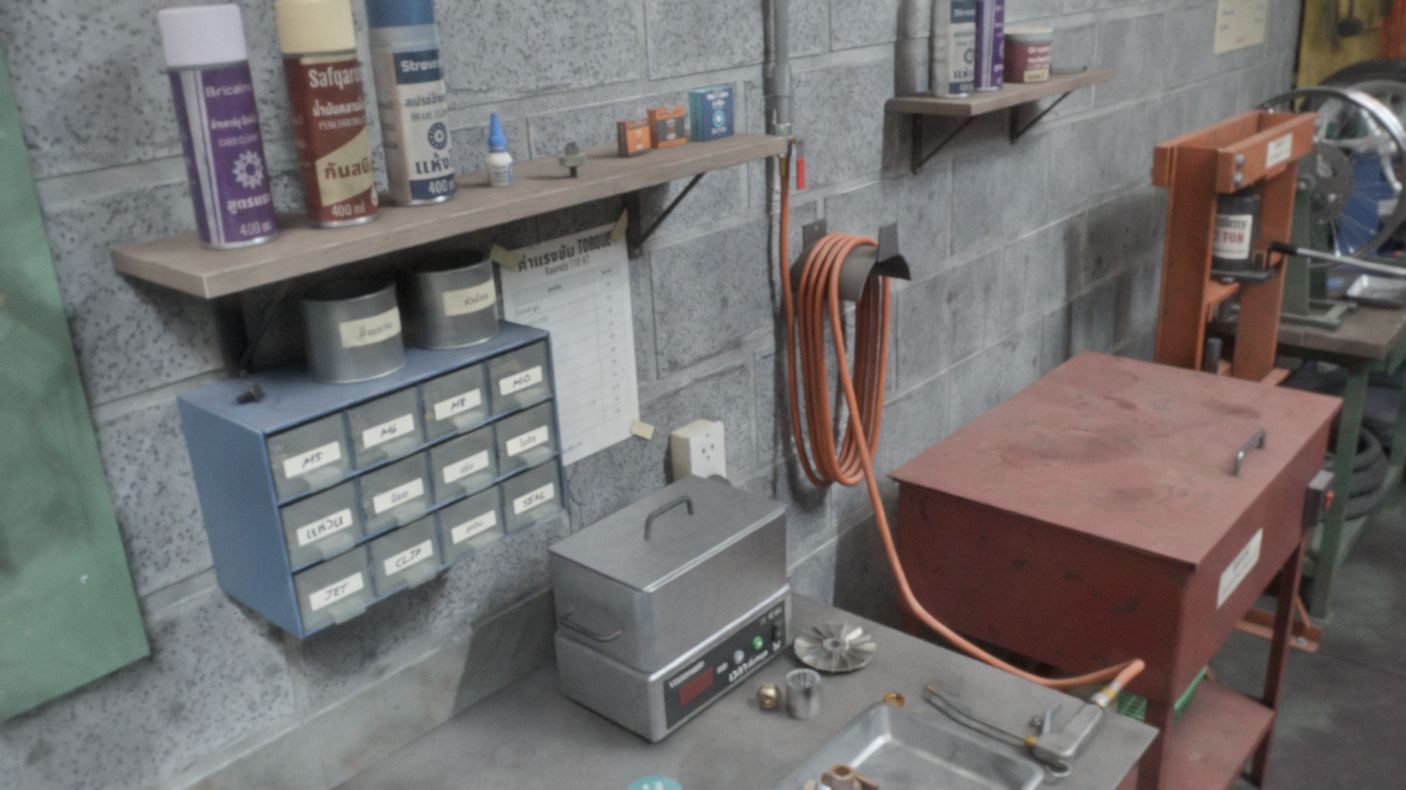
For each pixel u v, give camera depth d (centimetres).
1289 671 287.4
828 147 181.9
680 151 136.9
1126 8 256.1
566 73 139.2
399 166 112.4
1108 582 176.7
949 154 210.6
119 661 107.9
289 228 107.0
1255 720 238.5
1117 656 179.4
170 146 105.5
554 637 144.1
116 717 112.3
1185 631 172.1
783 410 187.0
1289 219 269.8
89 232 101.5
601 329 151.7
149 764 116.0
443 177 113.9
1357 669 286.3
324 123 102.6
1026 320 248.5
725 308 170.6
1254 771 251.2
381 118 111.9
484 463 120.7
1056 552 181.3
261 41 110.0
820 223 183.7
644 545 139.3
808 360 181.9
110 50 99.8
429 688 141.5
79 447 101.3
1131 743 134.0
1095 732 135.0
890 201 198.3
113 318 104.6
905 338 211.1
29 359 96.7
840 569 210.4
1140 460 197.8
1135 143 274.1
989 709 141.5
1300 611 295.6
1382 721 266.8
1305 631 298.3
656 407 163.6
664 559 135.9
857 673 150.1
